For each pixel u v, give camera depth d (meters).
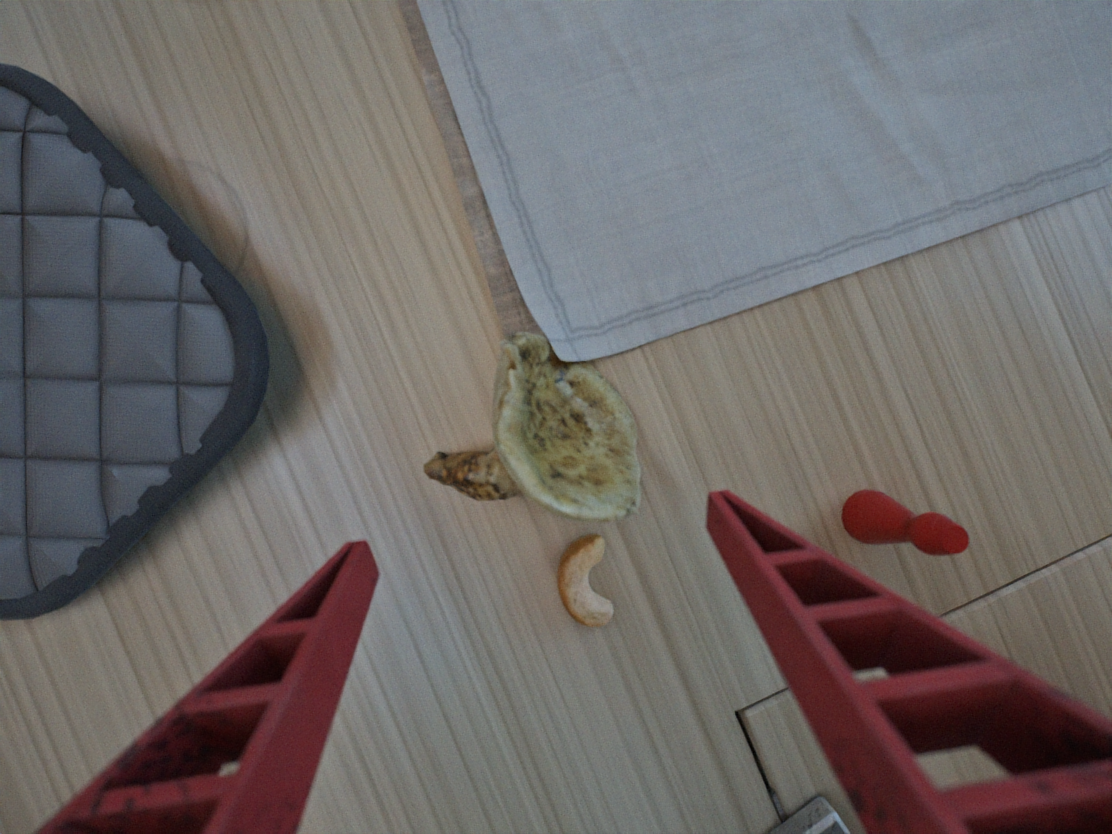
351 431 0.149
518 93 0.152
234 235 0.149
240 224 0.149
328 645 0.072
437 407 0.150
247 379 0.127
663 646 0.152
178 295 0.125
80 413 0.127
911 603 0.062
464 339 0.151
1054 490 0.159
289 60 0.151
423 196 0.152
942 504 0.157
